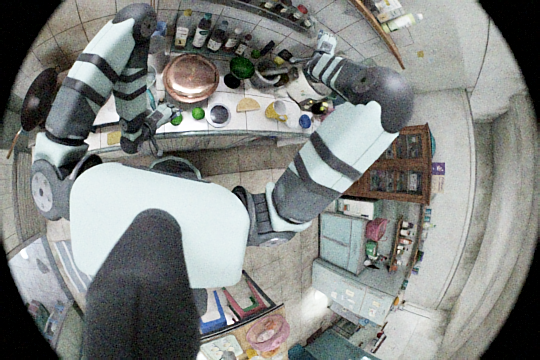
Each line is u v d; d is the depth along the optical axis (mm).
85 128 129
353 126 158
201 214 194
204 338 743
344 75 195
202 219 193
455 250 952
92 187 116
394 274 1543
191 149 1206
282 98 905
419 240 1275
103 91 136
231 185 1608
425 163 1038
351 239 1831
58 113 73
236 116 756
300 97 887
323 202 233
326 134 195
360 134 157
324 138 197
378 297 1300
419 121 1294
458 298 1515
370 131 155
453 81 681
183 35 463
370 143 166
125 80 182
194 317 57
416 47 534
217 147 1334
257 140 1679
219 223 205
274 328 1061
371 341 2159
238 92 752
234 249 217
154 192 166
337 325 3091
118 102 218
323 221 2226
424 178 1062
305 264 2292
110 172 139
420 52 562
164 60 501
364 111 146
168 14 371
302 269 2264
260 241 278
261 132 837
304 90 820
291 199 228
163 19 388
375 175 1646
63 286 459
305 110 1013
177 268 78
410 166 1174
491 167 1212
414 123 1355
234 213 221
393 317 2653
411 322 2169
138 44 153
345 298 1752
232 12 472
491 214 1138
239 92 755
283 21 490
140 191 155
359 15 448
